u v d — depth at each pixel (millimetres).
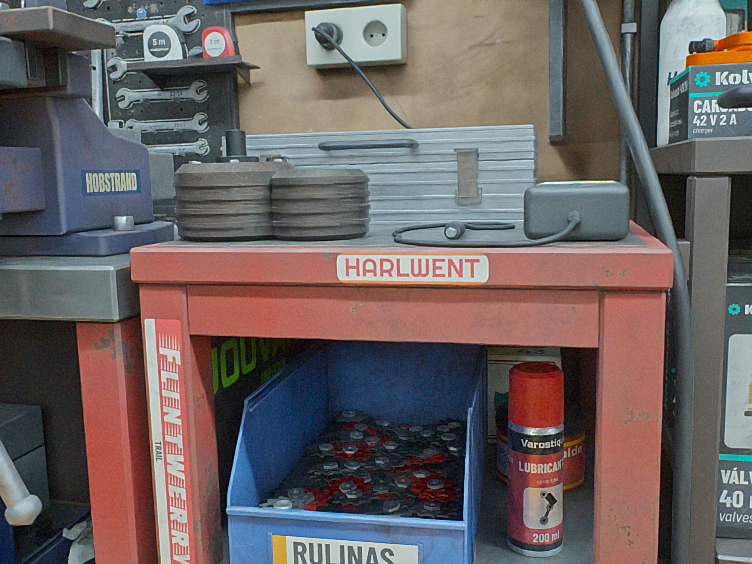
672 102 824
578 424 823
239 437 677
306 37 1162
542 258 544
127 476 668
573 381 1151
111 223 776
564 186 576
